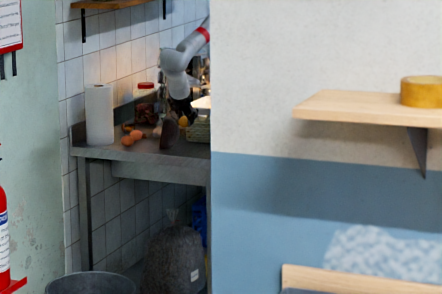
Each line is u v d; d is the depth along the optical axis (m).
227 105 2.368
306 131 2.287
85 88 4.059
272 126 2.324
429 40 2.114
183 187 5.167
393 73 2.165
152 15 4.690
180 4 4.960
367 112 1.988
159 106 4.380
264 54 2.298
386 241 2.248
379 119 1.978
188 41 3.706
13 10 3.585
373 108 2.019
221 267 2.464
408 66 2.146
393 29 2.146
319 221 2.316
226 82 2.358
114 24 4.363
